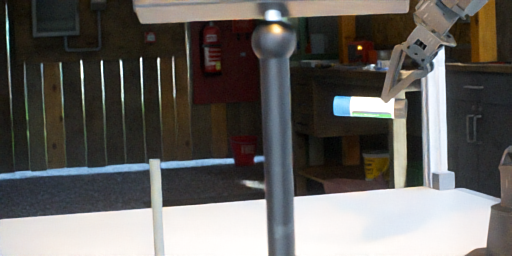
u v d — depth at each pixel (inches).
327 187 245.14
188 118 354.41
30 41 337.68
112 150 348.38
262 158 370.53
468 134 181.39
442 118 83.42
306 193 272.45
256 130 361.01
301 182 271.86
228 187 300.51
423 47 49.05
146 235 67.87
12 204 280.82
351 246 61.61
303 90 260.35
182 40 351.07
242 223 71.11
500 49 205.87
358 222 69.61
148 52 348.32
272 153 24.56
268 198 24.76
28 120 340.21
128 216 75.81
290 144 24.70
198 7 24.20
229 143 358.87
